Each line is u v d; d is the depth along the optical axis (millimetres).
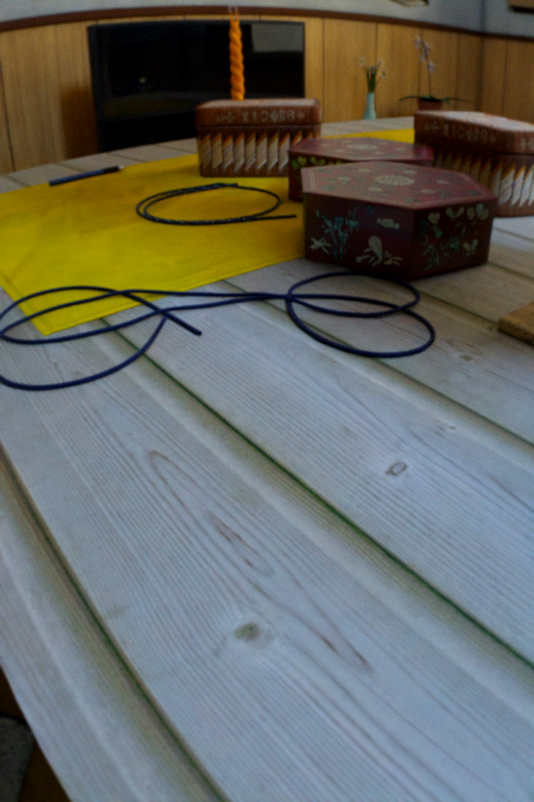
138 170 950
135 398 342
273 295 448
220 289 480
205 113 807
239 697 183
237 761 163
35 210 750
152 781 156
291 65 1700
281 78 1698
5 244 622
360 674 189
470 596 215
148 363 377
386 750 164
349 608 214
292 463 289
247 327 418
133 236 616
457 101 2669
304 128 806
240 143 828
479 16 2492
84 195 807
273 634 205
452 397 336
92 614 212
